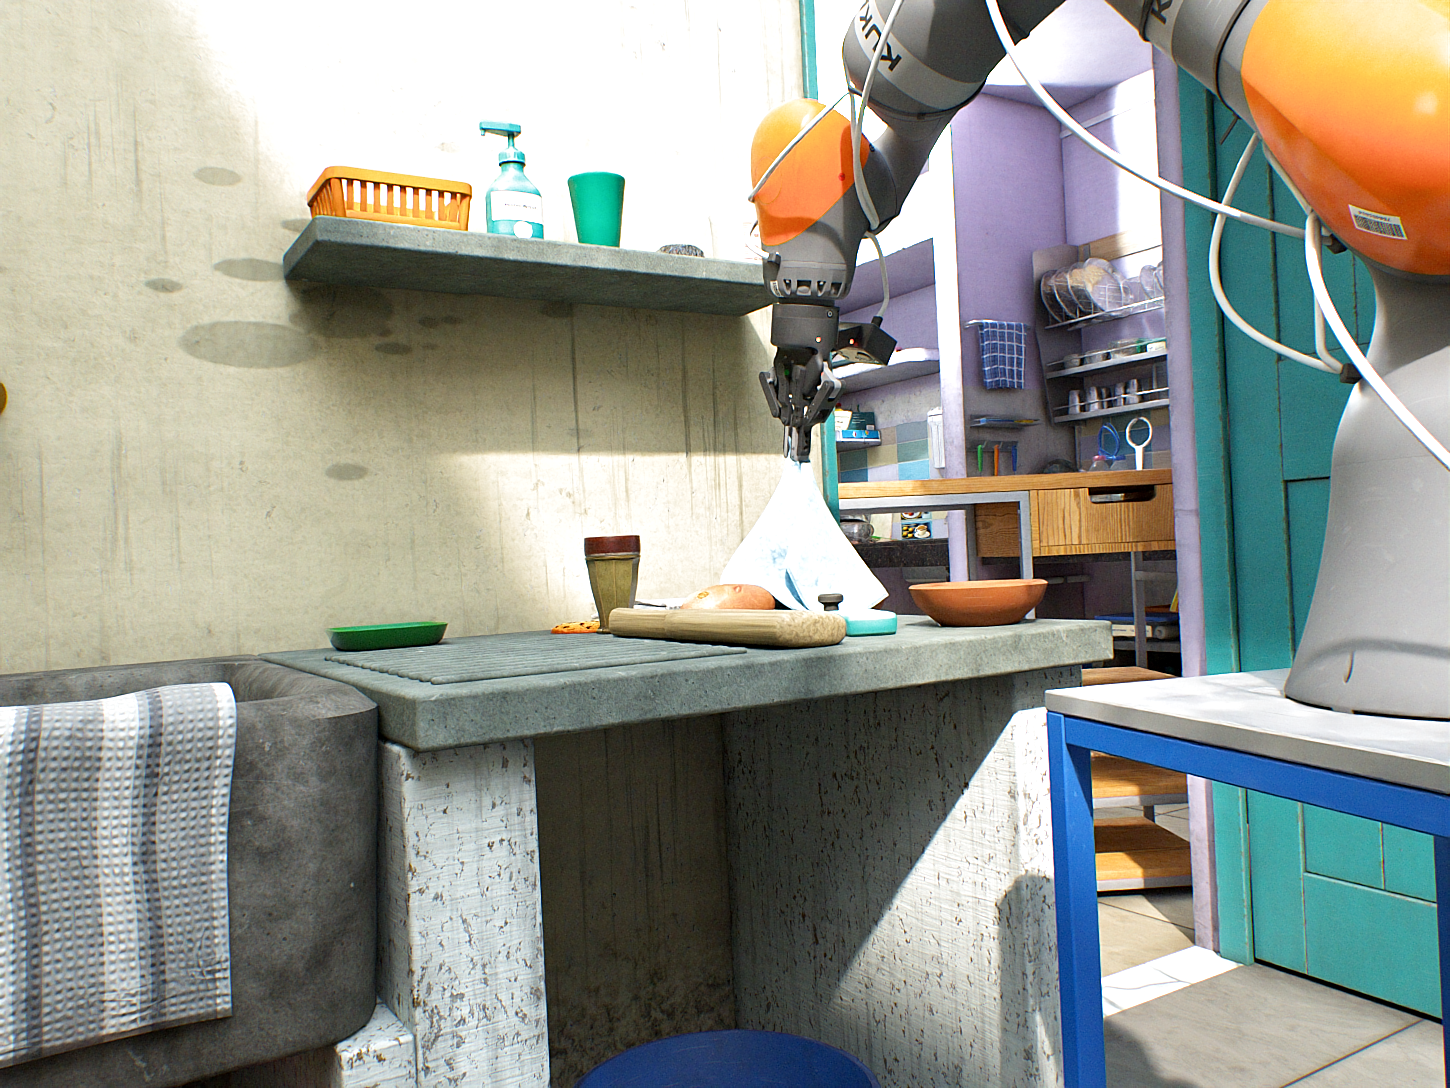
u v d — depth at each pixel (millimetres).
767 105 1662
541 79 1477
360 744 801
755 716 1513
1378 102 671
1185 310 2269
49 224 1184
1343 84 689
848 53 1089
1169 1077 1757
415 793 806
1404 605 698
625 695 849
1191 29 822
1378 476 726
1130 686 895
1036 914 1124
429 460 1388
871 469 6013
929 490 2615
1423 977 1909
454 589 1400
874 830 1311
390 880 841
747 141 1643
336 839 784
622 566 1300
